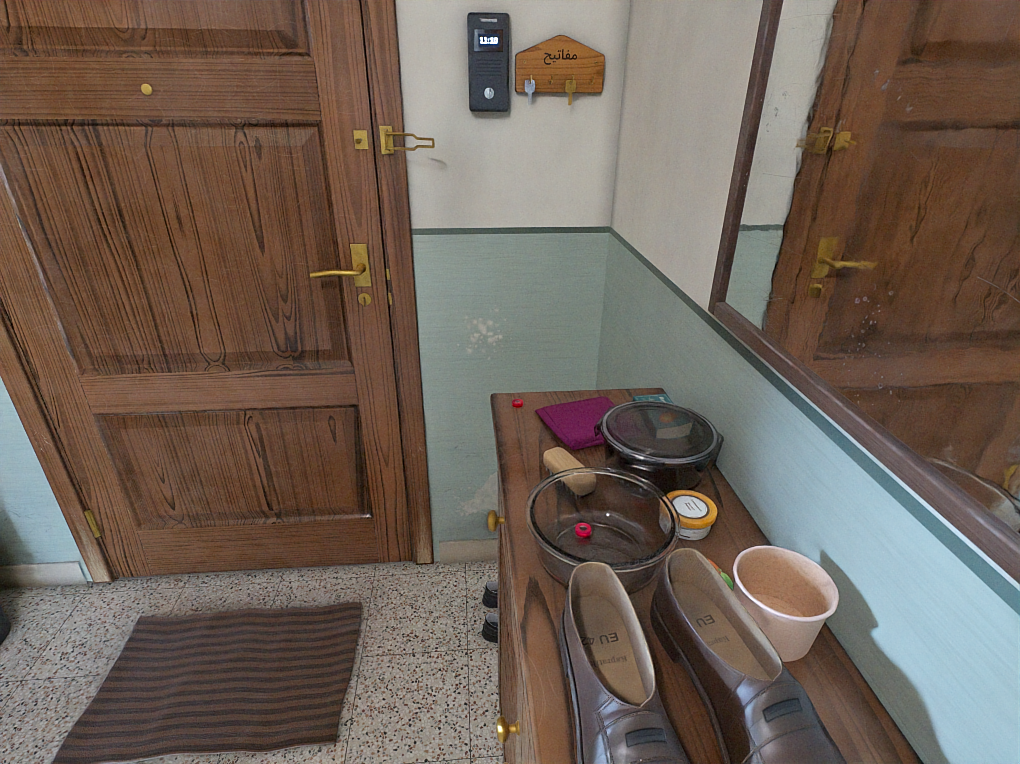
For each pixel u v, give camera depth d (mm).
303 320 1509
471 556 1926
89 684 1532
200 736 1403
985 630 434
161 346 1508
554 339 1594
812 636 561
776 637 559
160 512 1751
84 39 1193
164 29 1193
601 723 458
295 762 1360
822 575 588
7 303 1420
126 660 1586
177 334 1497
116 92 1235
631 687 524
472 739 1411
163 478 1696
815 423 635
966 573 449
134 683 1529
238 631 1677
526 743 705
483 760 1367
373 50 1229
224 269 1430
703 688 527
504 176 1384
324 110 1284
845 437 586
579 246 1479
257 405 1609
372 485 1769
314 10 1197
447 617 1734
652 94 1120
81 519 1720
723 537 733
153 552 1816
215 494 1738
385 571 1896
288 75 1248
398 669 1579
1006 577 416
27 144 1268
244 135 1301
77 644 1641
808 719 466
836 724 519
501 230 1443
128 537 1781
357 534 1854
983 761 439
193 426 1625
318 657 1602
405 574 1887
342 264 1447
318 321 1514
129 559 1821
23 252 1368
